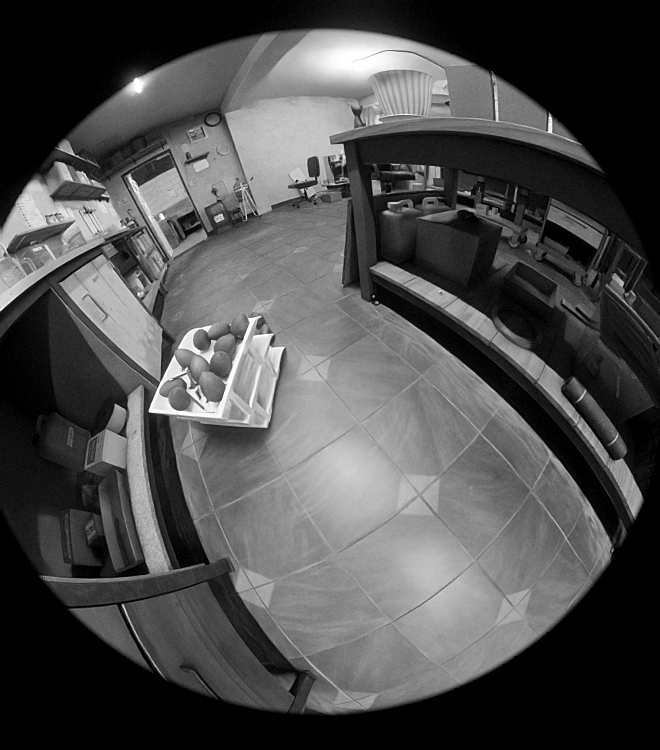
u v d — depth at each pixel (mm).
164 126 1116
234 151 2184
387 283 779
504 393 567
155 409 466
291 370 808
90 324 403
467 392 609
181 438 714
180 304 1460
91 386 487
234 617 298
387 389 683
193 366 496
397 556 382
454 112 142
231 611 312
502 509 367
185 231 4761
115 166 1083
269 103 1592
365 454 574
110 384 544
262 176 2834
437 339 762
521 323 490
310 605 327
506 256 1106
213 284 1509
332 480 547
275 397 749
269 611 319
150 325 875
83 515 281
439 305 597
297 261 1402
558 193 112
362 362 767
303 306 1039
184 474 620
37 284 175
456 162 245
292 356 850
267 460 615
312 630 270
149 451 501
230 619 292
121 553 255
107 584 95
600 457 185
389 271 758
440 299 613
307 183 2550
